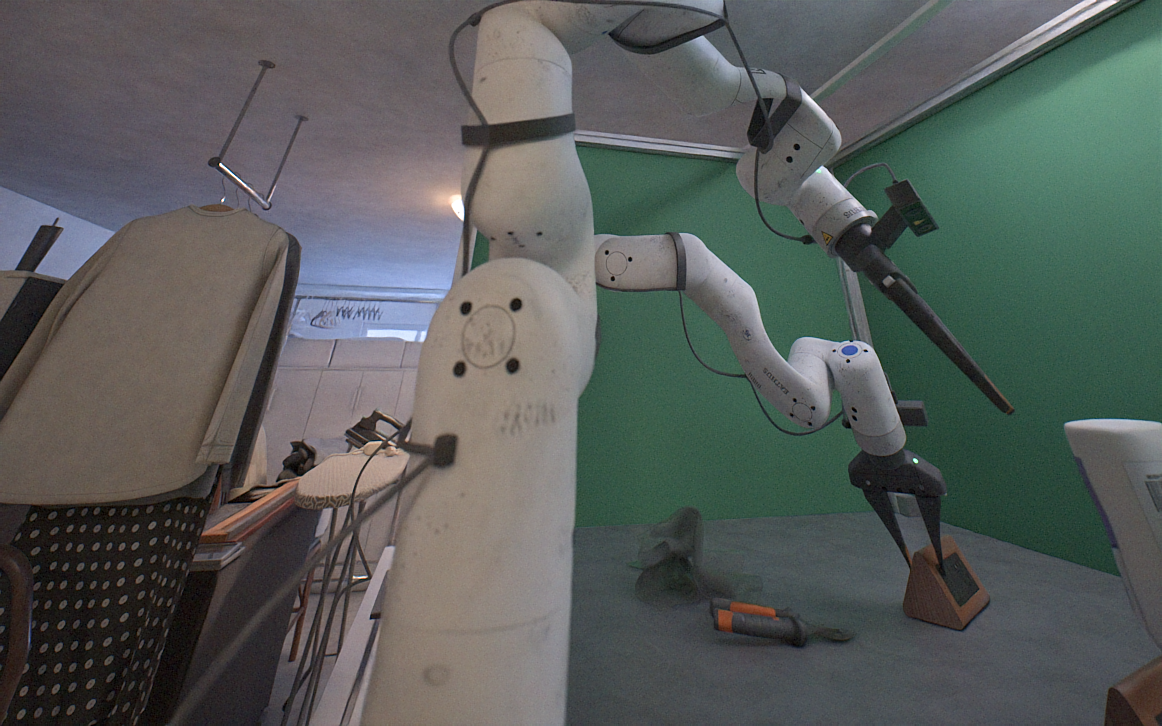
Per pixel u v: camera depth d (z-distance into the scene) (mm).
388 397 3918
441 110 2004
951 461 1220
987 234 1225
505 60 405
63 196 3045
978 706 536
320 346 3997
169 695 1321
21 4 1444
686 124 2096
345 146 2332
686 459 1269
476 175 351
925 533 1130
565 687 244
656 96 1888
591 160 1641
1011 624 715
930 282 1357
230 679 1656
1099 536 927
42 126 2169
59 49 1646
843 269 1631
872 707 532
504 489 253
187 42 1604
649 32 557
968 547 1039
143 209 3276
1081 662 621
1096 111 1043
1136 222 949
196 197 3039
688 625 703
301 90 1872
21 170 2652
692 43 583
